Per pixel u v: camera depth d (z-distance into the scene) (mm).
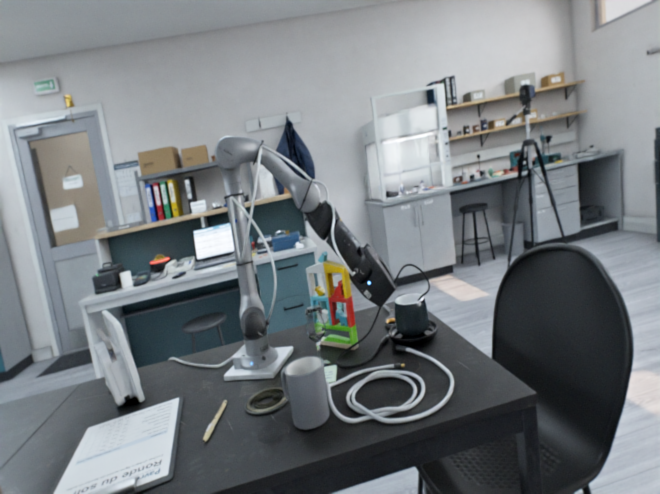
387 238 4388
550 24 5195
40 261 4514
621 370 899
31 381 3988
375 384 896
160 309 3292
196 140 4650
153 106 4540
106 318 1103
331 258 5048
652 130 4386
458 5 4978
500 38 5107
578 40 5180
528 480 770
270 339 1288
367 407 817
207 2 3917
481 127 5045
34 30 3755
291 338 1260
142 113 4530
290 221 3388
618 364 911
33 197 4444
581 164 5336
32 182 4427
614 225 4905
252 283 1068
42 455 893
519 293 1266
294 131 4690
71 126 4432
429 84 4886
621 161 4821
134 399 1070
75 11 3575
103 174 4533
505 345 1304
